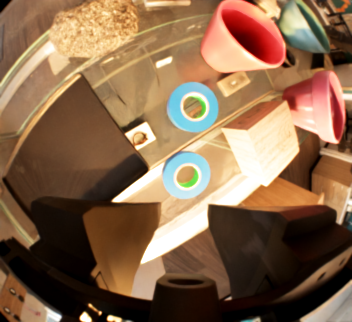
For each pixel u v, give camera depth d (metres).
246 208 0.054
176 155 0.207
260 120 0.173
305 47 0.180
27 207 0.162
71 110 0.161
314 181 1.796
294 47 0.225
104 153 0.190
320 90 0.143
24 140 0.141
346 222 1.417
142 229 0.069
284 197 1.205
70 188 0.186
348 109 2.006
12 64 0.477
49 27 0.528
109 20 0.093
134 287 1.122
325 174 1.549
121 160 0.200
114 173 0.201
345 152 1.434
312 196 0.981
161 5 0.146
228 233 0.064
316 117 0.170
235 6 0.104
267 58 0.151
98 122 0.178
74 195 0.190
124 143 0.195
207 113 0.200
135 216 0.062
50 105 0.147
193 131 0.202
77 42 0.097
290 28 0.162
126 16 0.103
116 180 0.204
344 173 1.261
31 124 0.137
